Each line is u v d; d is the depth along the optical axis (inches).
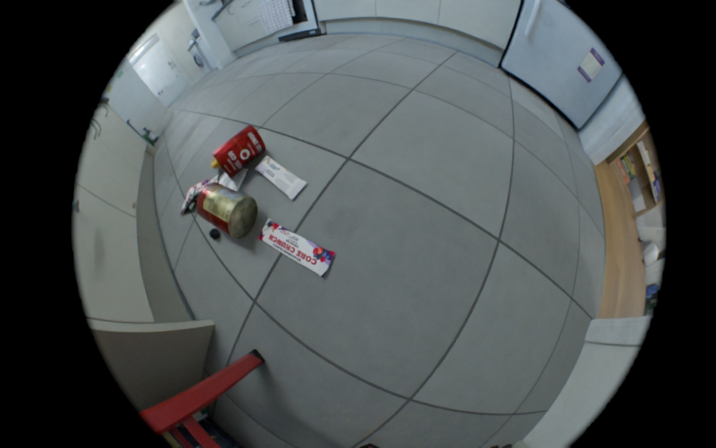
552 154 12.46
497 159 12.17
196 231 11.92
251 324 9.38
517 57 12.90
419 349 8.59
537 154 12.39
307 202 11.79
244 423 5.75
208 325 8.48
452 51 21.59
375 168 12.27
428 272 9.98
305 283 10.18
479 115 14.00
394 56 19.32
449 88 15.66
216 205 8.47
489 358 7.75
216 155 9.52
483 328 8.55
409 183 11.76
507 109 14.70
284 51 27.10
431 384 7.67
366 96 15.22
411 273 10.03
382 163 12.37
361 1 15.88
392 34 25.41
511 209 10.77
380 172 12.14
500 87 16.74
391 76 16.65
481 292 9.30
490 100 15.14
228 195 8.99
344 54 20.63
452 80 16.44
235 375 5.47
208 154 15.23
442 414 6.59
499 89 16.45
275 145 13.87
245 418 6.09
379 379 8.09
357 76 16.99
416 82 16.03
